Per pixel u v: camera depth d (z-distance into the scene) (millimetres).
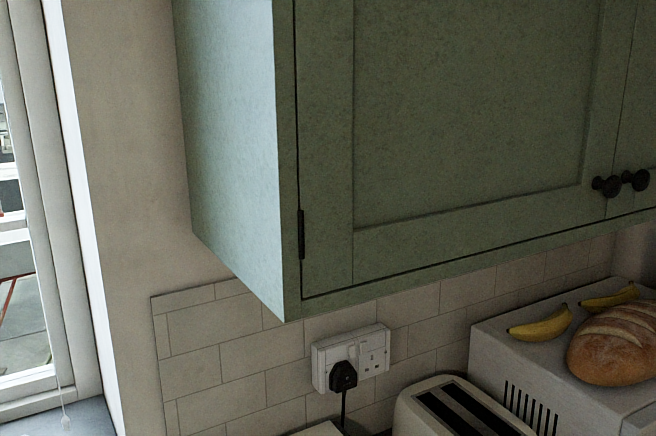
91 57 700
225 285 871
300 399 1008
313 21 498
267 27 489
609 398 900
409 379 1136
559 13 656
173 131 775
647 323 941
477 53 611
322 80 519
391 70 562
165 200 795
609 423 878
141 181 772
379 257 611
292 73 501
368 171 582
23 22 874
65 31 678
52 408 1061
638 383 936
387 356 1039
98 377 1092
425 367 1150
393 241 615
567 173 742
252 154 569
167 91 756
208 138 685
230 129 613
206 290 857
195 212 792
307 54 504
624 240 1346
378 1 534
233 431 954
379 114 570
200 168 735
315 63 510
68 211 982
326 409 1046
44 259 1005
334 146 544
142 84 738
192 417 906
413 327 1101
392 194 606
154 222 796
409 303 1078
